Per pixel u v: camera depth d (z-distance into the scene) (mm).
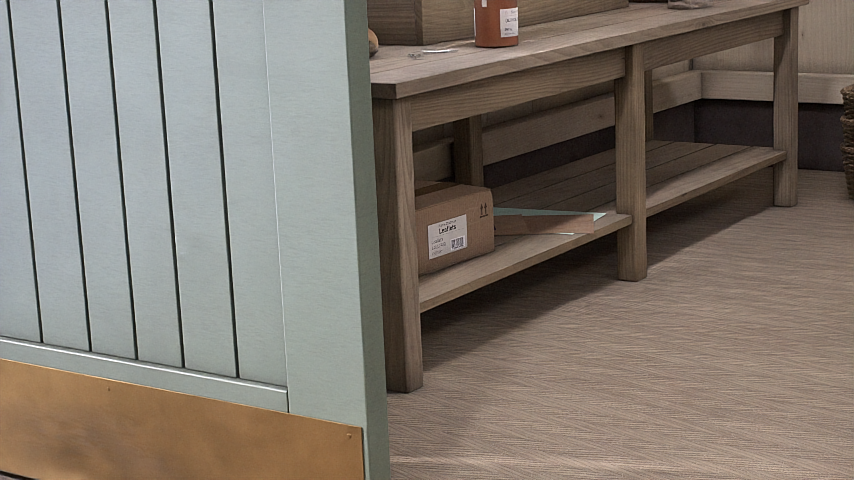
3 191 2369
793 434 2542
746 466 2415
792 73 4145
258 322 2136
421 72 2800
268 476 2165
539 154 4129
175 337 2230
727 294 3390
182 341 2230
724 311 3261
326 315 2051
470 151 3695
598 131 4379
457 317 3303
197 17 2086
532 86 3115
